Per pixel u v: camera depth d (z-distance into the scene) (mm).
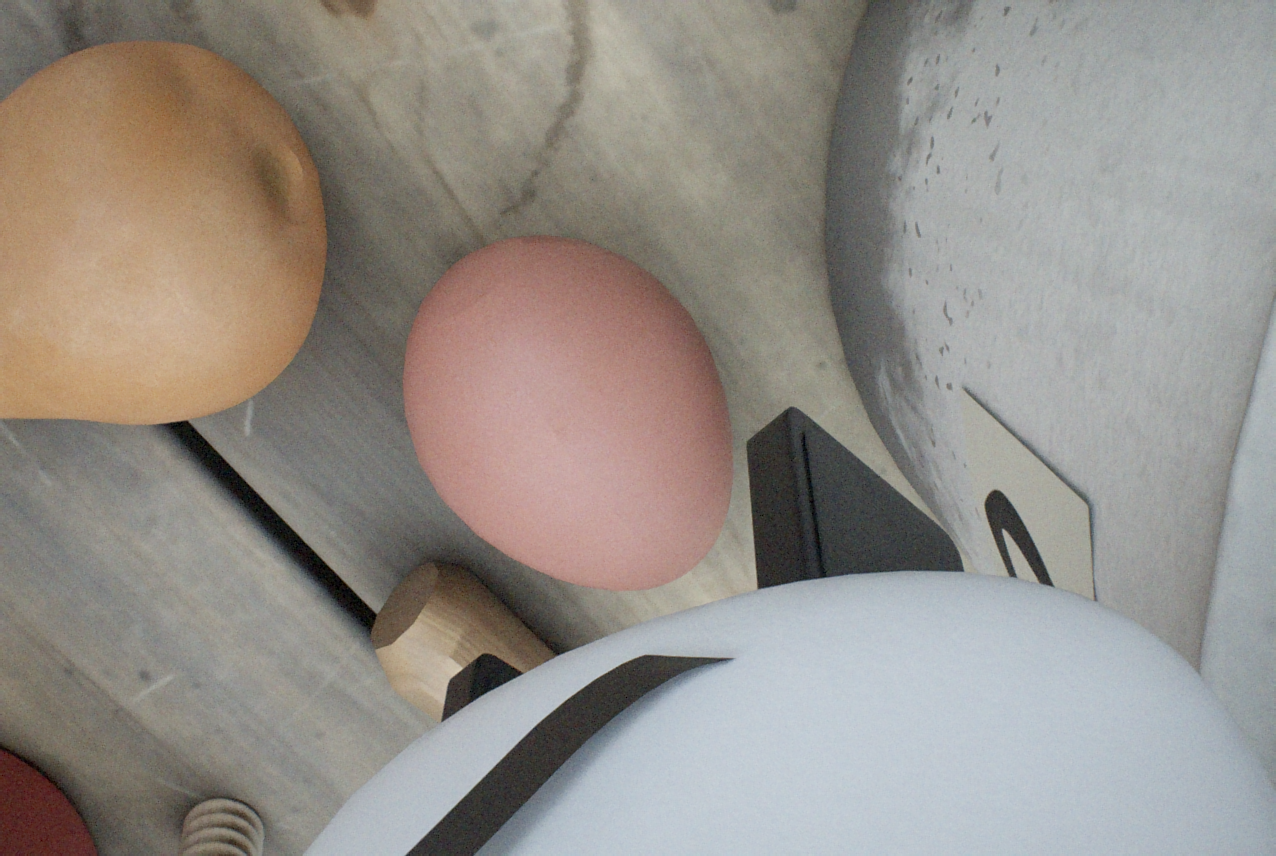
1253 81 117
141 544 265
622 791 52
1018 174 167
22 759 278
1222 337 117
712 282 267
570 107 250
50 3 226
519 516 218
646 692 54
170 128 185
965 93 189
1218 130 122
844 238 248
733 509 286
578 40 246
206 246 185
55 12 226
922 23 215
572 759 56
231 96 199
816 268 270
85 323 182
